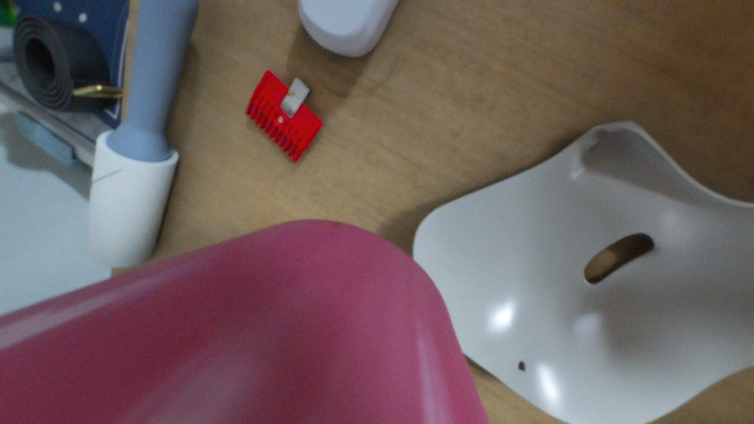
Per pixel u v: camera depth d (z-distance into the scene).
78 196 0.413
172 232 0.259
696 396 0.165
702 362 0.147
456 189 0.174
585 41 0.136
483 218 0.162
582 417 0.152
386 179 0.185
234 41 0.190
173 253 0.266
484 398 0.209
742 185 0.134
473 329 0.164
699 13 0.122
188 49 0.202
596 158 0.145
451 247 0.163
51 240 0.344
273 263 0.055
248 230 0.231
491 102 0.155
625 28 0.131
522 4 0.140
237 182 0.221
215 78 0.202
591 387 0.155
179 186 0.241
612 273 0.158
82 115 0.341
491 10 0.144
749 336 0.138
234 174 0.220
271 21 0.179
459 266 0.165
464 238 0.164
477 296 0.168
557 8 0.136
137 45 0.171
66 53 0.273
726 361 0.143
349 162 0.189
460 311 0.163
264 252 0.059
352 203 0.197
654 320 0.155
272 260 0.056
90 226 0.218
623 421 0.149
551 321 0.165
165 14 0.163
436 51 0.156
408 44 0.159
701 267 0.142
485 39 0.148
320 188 0.201
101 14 0.291
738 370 0.141
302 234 0.076
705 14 0.122
